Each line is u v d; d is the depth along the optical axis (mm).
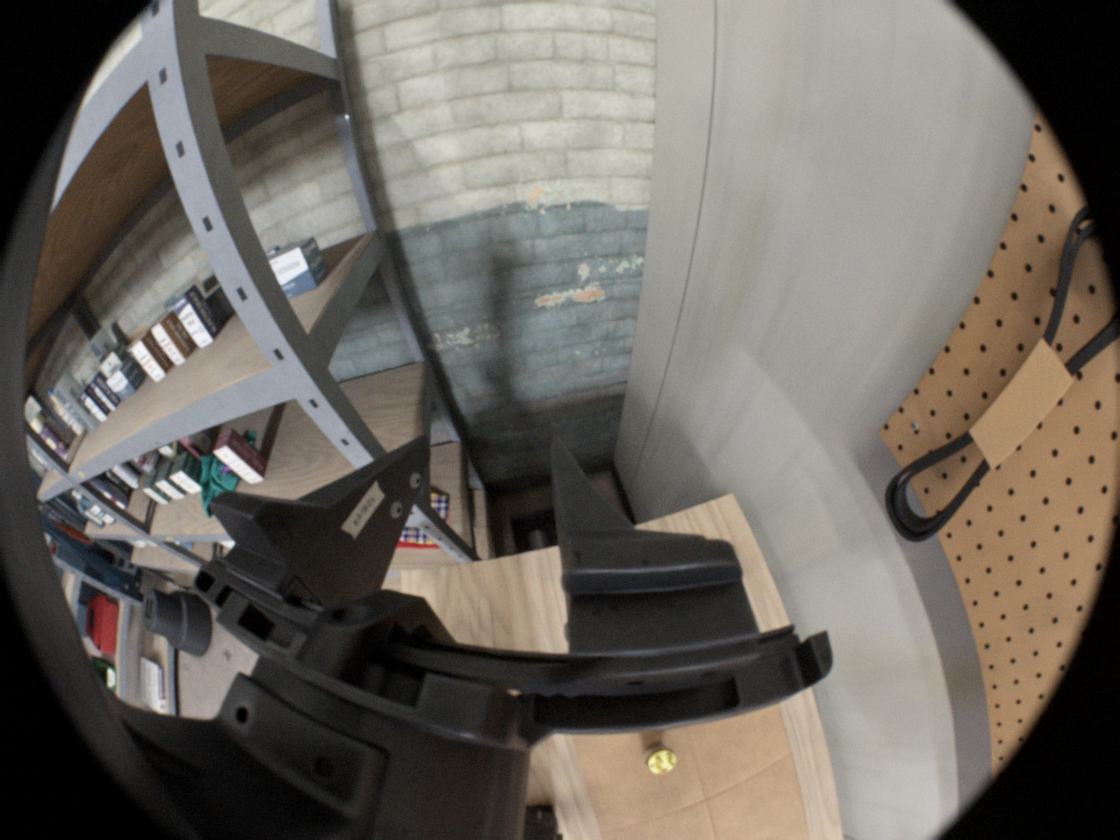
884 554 225
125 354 331
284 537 57
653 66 374
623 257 742
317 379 290
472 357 880
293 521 61
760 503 492
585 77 392
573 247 696
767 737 236
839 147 173
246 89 151
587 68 376
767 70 189
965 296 104
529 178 552
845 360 278
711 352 577
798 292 328
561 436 1261
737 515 491
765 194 317
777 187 291
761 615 374
